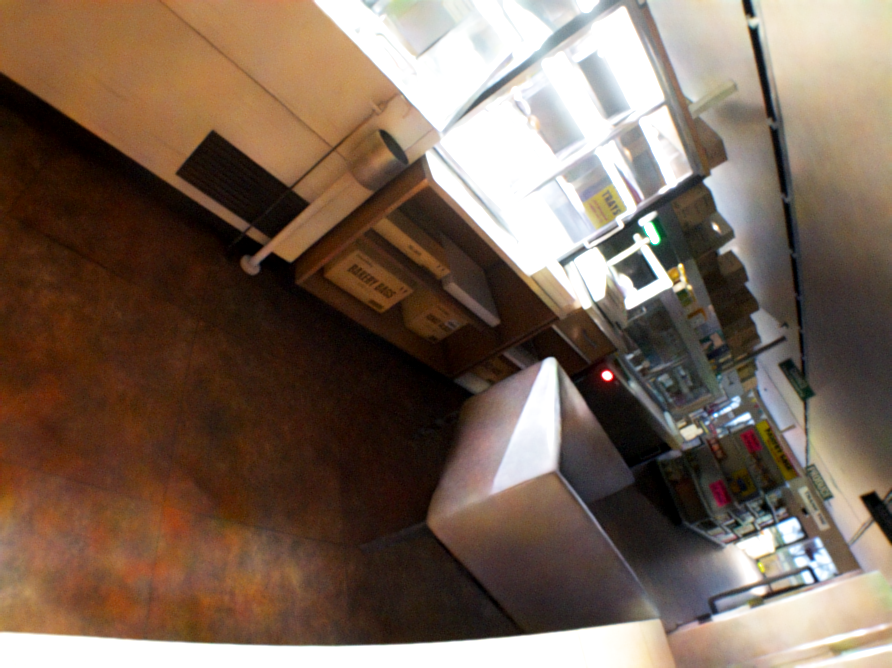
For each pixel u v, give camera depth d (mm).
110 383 1104
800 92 3452
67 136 1337
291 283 1865
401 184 1619
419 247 1880
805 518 15600
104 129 1320
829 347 6417
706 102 4683
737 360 9370
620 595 1287
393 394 2138
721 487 6025
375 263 1933
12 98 1214
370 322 2059
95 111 1273
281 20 1188
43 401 946
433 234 2091
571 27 1428
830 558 14569
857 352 5386
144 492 1037
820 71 3026
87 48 1138
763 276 8106
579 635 487
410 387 2288
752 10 3228
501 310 2395
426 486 1970
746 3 3264
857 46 2524
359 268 1938
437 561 1763
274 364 1629
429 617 1562
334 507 1504
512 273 2461
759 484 5459
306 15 1189
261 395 1507
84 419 1005
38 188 1176
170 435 1172
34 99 1231
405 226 1862
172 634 912
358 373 2006
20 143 1186
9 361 922
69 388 1010
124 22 1111
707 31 4365
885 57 2368
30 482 846
